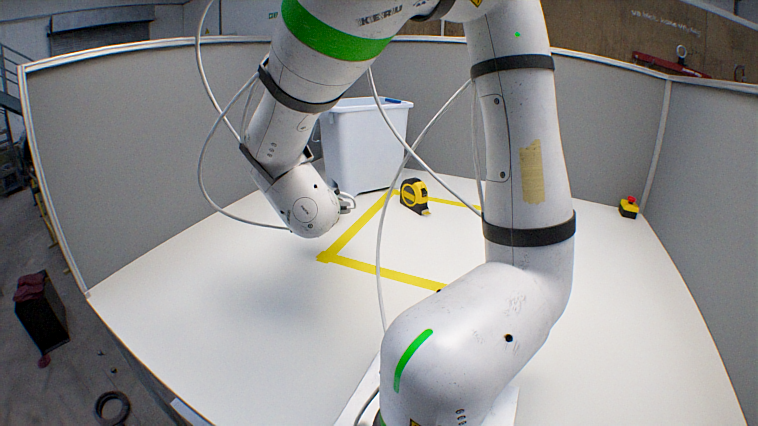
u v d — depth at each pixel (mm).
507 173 348
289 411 438
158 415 1024
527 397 453
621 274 745
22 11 3793
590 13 1385
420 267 807
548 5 1480
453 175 1436
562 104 1114
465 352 254
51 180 498
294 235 941
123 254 737
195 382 460
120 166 690
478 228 994
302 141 479
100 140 615
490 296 308
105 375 1124
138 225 778
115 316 566
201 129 938
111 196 678
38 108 424
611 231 972
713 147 586
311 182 545
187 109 866
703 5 975
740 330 368
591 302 656
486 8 276
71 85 493
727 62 1029
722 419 283
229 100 1019
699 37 1080
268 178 518
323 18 245
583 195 1217
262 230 963
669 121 887
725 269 481
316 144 1594
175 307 627
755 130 387
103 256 672
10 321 1177
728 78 1065
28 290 1046
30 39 4364
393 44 1293
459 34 1786
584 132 1117
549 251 340
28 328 1007
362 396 457
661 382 412
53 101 458
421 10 261
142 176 766
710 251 566
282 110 390
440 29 1819
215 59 910
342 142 1083
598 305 644
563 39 1532
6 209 2837
